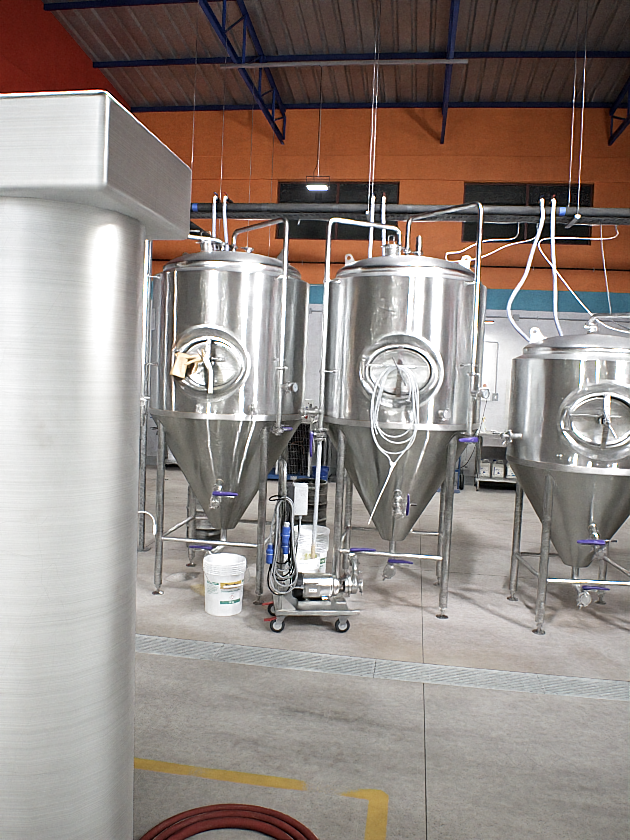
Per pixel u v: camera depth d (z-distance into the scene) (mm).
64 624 224
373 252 11174
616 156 10539
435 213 4952
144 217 235
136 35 9354
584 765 3054
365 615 4921
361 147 11103
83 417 224
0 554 218
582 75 9756
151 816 2585
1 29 7854
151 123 11590
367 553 4796
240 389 4846
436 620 4874
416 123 10954
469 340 4818
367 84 10405
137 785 2778
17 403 215
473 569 6228
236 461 5062
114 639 241
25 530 217
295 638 4438
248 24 8719
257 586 5054
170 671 3866
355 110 11082
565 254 10739
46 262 214
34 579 219
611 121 10470
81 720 231
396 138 11014
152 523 7511
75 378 220
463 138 10861
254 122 11333
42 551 220
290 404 5103
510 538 7513
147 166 229
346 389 4862
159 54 9868
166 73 10342
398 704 3590
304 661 4087
